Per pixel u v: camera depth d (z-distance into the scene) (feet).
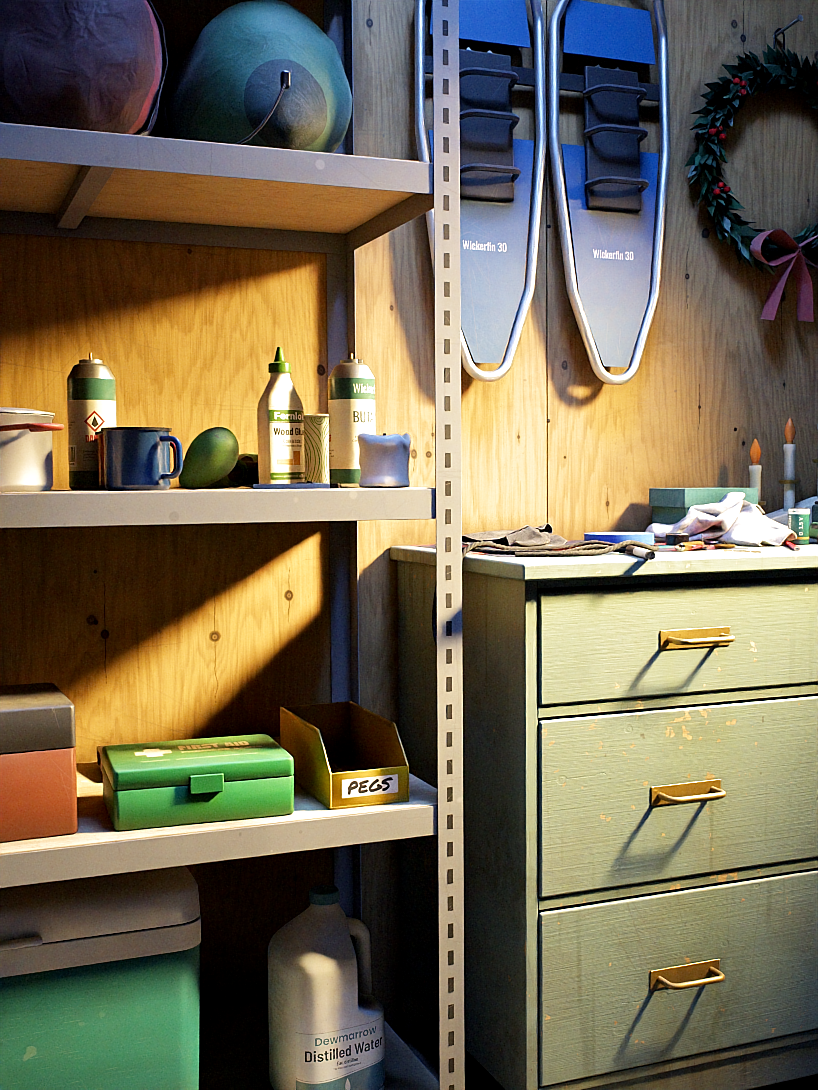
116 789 5.146
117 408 6.429
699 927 5.987
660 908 5.899
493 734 5.904
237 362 6.650
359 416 5.861
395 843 7.126
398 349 6.985
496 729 5.872
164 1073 5.402
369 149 6.865
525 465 7.315
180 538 6.583
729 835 6.025
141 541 6.508
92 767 6.320
